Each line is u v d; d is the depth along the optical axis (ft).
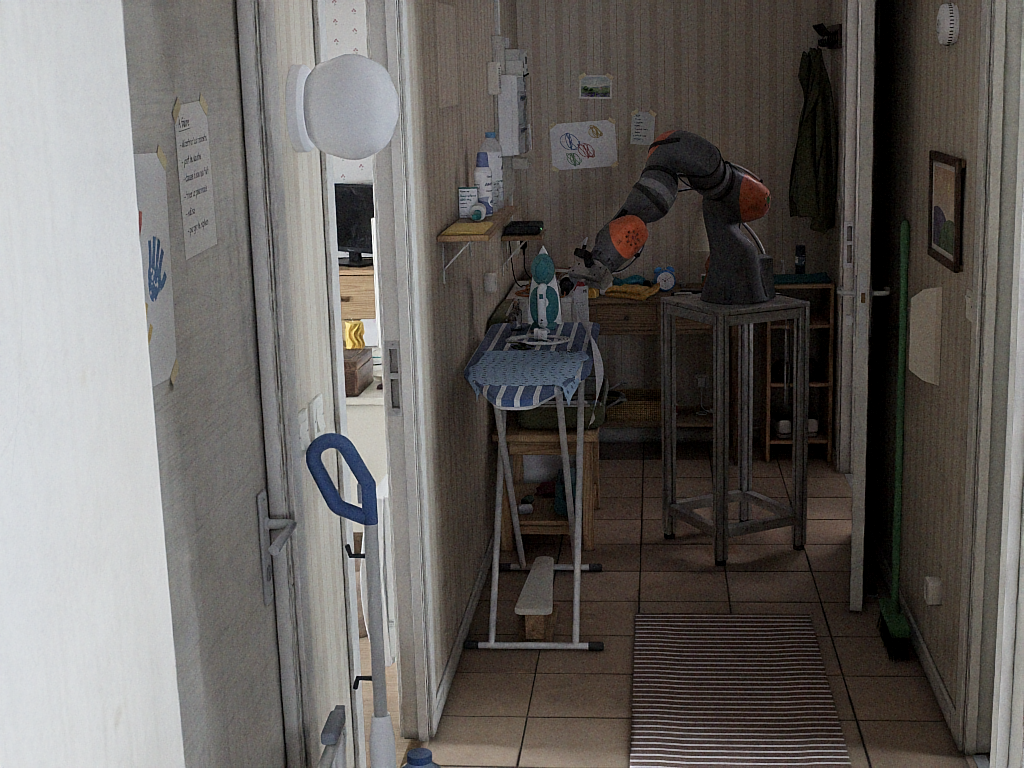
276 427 7.876
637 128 21.783
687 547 17.791
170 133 6.418
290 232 8.144
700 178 15.917
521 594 15.168
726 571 16.924
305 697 8.282
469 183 15.982
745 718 13.061
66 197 3.698
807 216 20.798
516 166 20.182
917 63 14.242
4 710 3.261
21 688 3.359
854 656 14.384
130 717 4.124
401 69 11.700
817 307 22.033
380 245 11.984
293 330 8.196
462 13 15.506
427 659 12.764
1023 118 4.156
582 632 15.226
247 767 7.528
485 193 15.075
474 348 16.304
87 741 3.779
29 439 3.437
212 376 7.007
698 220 21.395
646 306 20.952
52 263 3.598
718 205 16.828
